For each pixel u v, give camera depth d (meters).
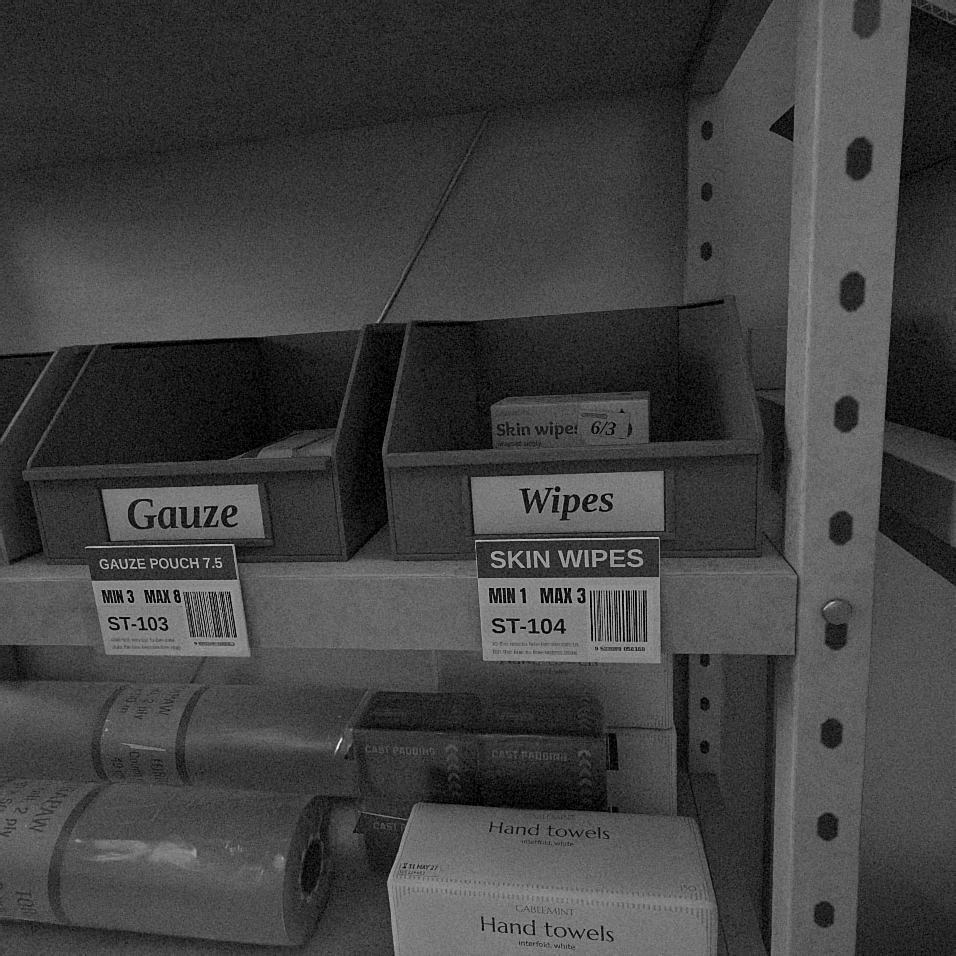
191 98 0.570
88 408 0.440
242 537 0.379
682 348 0.576
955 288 0.369
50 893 0.558
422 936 0.499
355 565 0.366
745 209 0.653
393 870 0.503
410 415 0.402
